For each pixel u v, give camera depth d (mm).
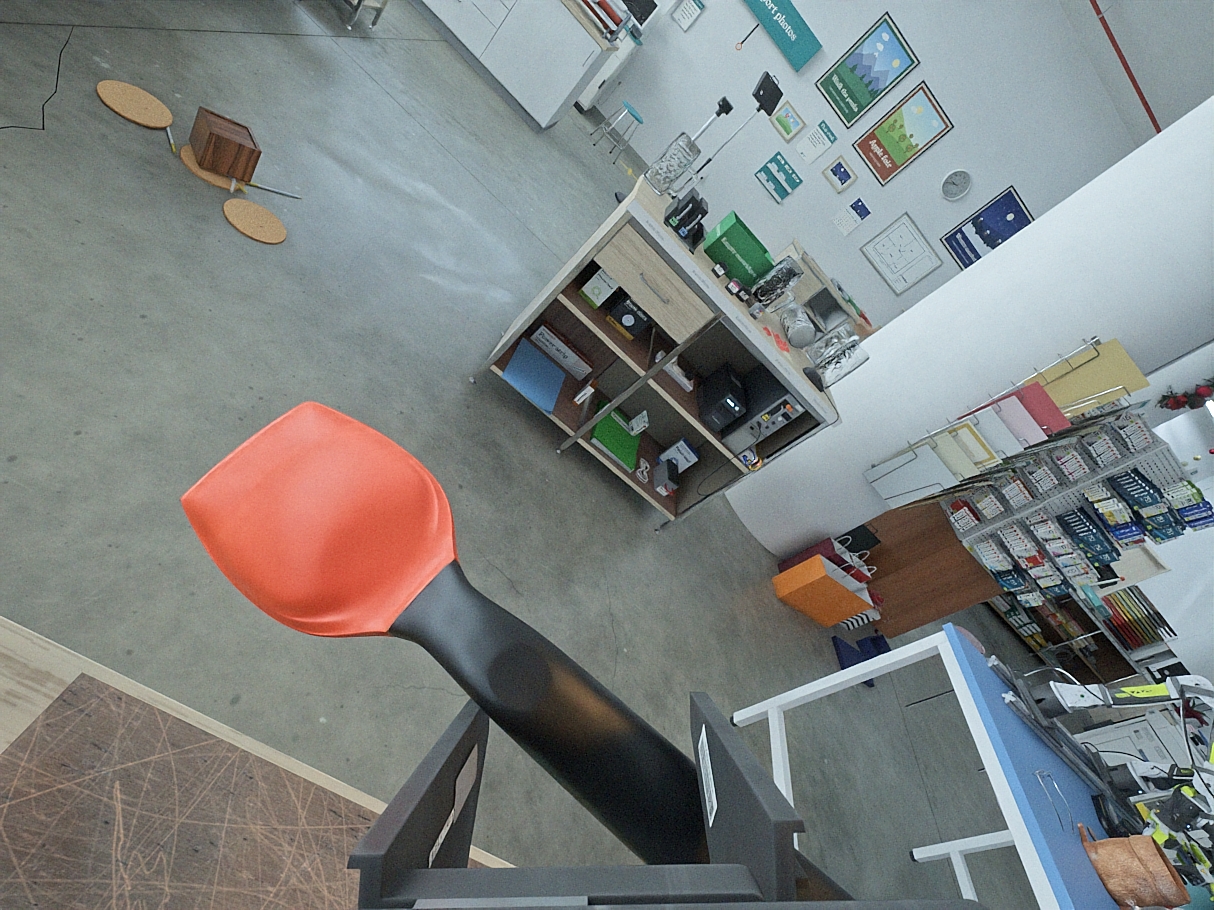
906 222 7244
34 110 1548
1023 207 6980
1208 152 2226
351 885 310
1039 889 1240
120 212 1559
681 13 6324
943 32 6134
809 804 2258
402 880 78
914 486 2863
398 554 158
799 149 6933
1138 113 6014
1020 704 1698
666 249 1837
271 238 1901
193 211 1741
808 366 2275
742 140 6963
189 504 177
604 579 2143
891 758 2987
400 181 2747
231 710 1110
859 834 2387
